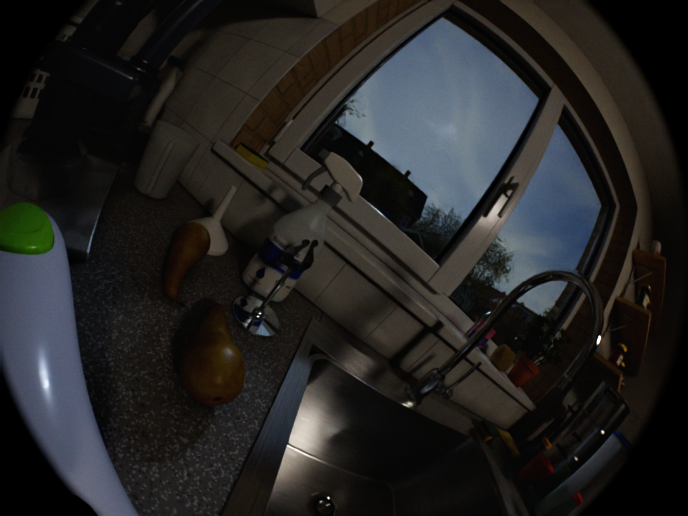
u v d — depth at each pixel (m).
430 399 0.424
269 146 0.570
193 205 0.434
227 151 0.426
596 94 0.241
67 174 0.109
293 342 0.320
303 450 0.385
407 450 0.367
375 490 0.354
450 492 0.257
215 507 0.064
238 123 0.425
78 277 0.112
